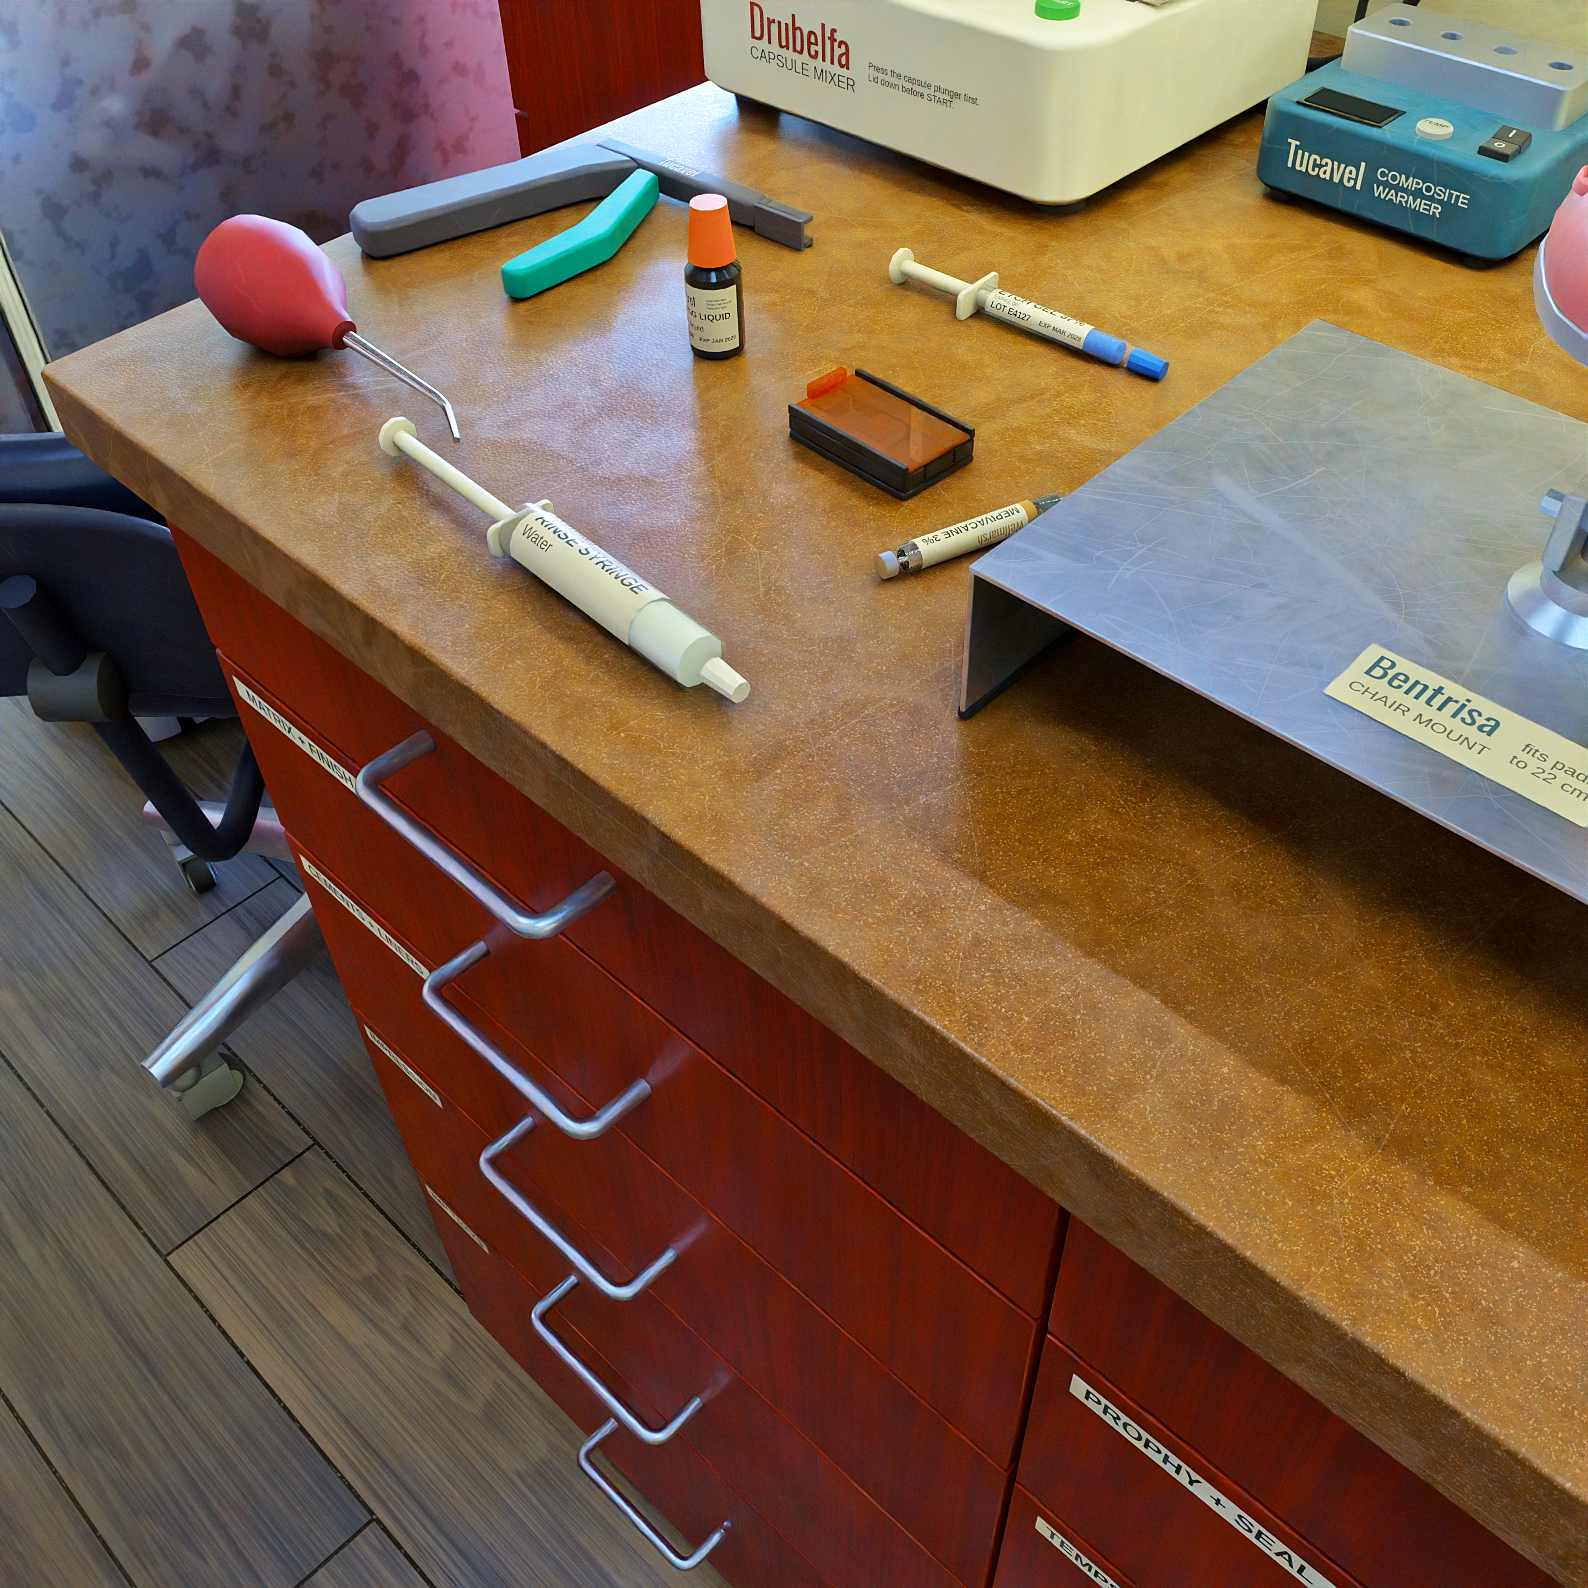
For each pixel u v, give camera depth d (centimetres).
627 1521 111.4
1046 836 38.0
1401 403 41.9
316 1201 130.4
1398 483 39.3
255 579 50.4
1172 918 36.1
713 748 40.5
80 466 76.8
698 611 44.4
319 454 50.7
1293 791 38.8
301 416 52.4
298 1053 141.1
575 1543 110.4
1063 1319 43.1
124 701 86.6
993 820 38.4
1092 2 57.6
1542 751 32.4
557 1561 109.6
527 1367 107.5
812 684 42.1
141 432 52.1
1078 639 43.1
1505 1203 30.7
